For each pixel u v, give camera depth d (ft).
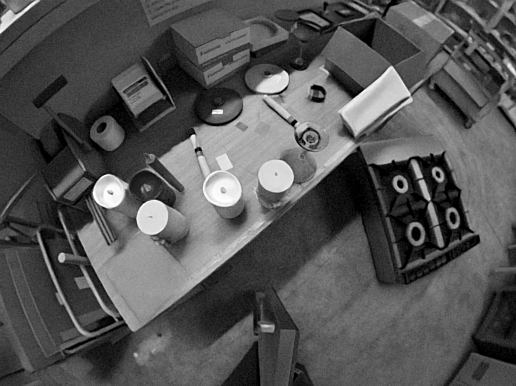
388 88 1.710
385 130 5.283
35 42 0.653
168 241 1.523
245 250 4.282
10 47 0.540
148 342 3.598
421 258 3.330
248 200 1.889
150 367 3.413
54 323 1.919
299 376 3.125
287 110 2.189
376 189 3.721
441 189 3.858
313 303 3.976
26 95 1.227
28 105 1.309
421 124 5.450
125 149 2.021
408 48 1.931
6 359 2.721
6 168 1.675
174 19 1.843
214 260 1.726
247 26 1.795
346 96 2.295
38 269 2.250
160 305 1.590
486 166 5.153
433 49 1.977
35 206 3.915
